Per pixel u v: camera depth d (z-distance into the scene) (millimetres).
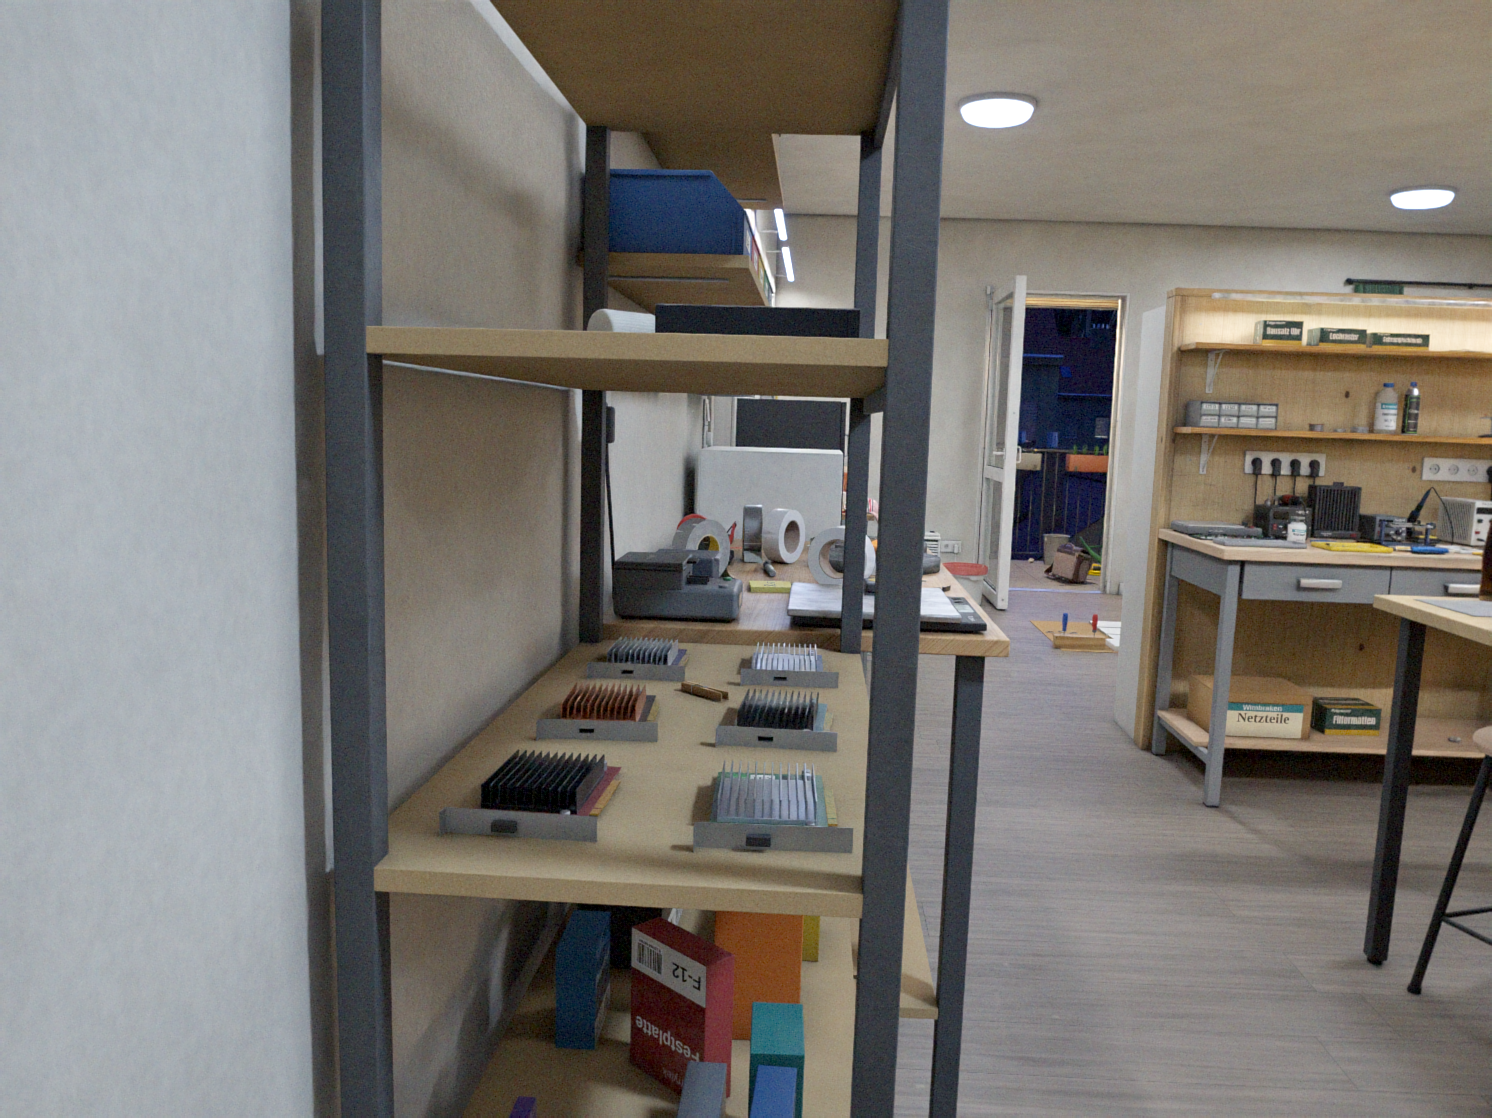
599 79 1310
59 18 502
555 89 1435
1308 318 4054
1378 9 3900
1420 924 2779
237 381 678
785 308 793
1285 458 4111
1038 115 5425
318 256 780
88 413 538
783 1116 907
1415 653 2458
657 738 1126
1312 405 4092
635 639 1518
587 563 1598
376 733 787
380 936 807
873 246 1521
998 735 4429
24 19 480
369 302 745
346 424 750
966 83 4962
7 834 491
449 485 1083
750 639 1650
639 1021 1200
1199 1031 2252
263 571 720
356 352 744
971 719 1678
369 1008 804
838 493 2942
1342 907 2873
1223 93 4954
